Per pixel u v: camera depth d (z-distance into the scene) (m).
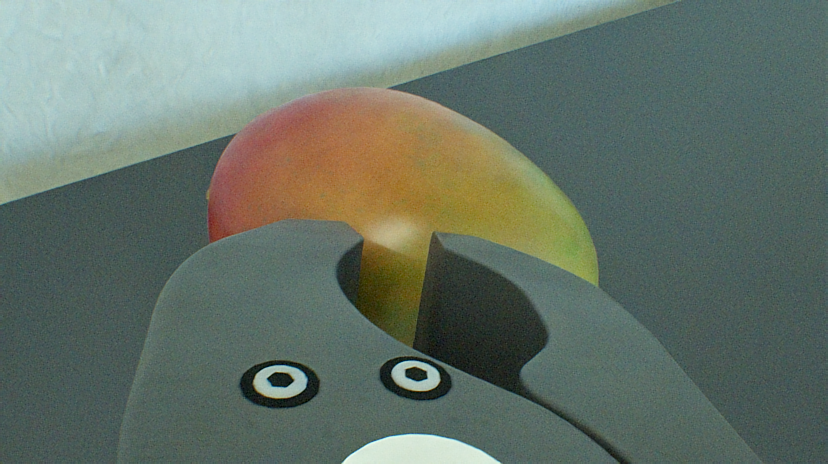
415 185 0.181
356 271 0.118
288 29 0.377
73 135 0.344
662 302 0.286
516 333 0.098
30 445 0.211
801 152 0.379
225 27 0.352
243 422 0.057
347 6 0.390
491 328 0.108
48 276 0.259
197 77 0.364
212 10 0.341
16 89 0.310
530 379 0.071
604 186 0.337
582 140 0.363
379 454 0.055
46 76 0.314
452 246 0.125
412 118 0.199
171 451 0.052
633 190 0.337
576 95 0.395
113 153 0.367
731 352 0.270
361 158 0.186
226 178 0.205
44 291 0.254
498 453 0.058
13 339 0.238
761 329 0.281
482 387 0.068
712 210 0.333
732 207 0.337
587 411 0.067
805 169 0.368
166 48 0.341
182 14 0.333
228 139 0.330
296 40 0.386
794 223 0.333
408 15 0.423
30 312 0.246
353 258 0.113
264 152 0.198
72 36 0.308
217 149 0.324
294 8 0.369
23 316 0.245
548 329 0.084
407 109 0.203
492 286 0.107
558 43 0.437
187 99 0.370
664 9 0.493
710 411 0.070
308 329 0.074
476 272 0.112
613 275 0.294
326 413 0.060
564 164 0.346
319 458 0.054
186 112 0.376
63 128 0.338
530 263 0.116
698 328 0.277
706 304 0.288
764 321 0.284
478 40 0.481
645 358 0.080
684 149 0.368
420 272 0.176
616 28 0.462
